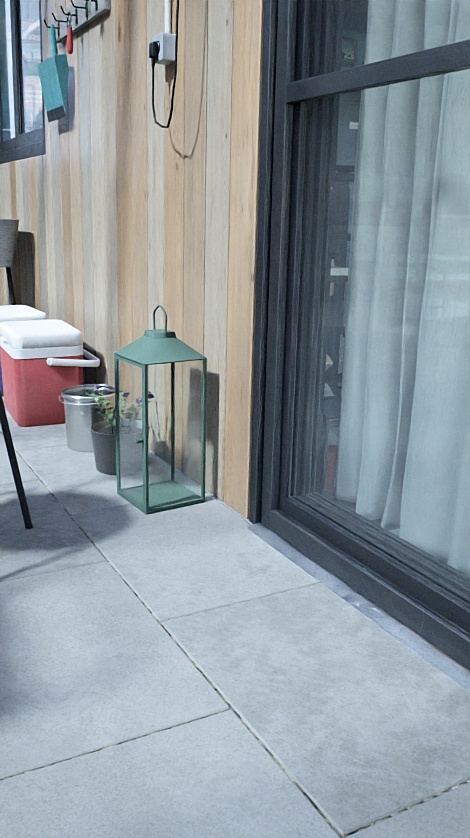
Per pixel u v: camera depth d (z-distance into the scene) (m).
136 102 2.323
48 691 1.248
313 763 1.097
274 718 1.195
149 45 2.046
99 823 0.977
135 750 1.115
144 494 1.984
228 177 1.866
